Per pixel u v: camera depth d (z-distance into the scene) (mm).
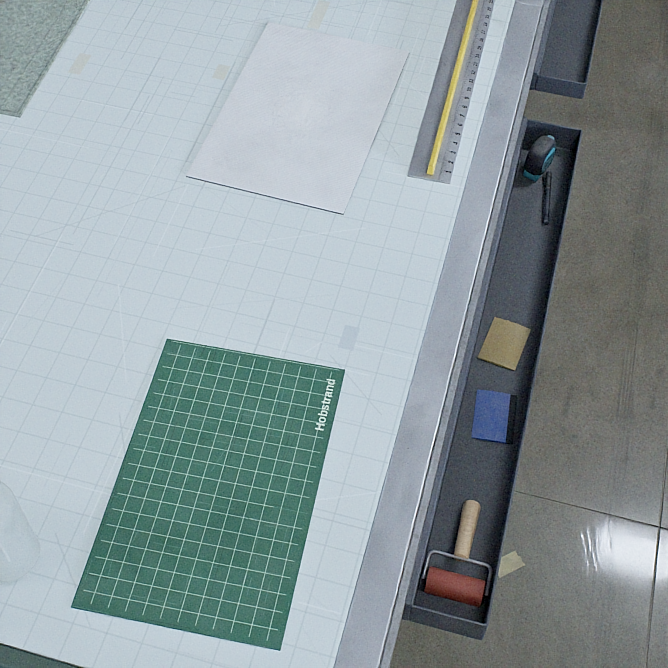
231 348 1670
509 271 2014
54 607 1421
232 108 1986
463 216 1841
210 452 1557
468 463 1772
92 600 1424
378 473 1542
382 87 2022
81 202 1850
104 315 1707
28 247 1790
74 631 1402
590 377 2734
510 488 1729
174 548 1469
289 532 1483
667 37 3528
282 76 2039
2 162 1906
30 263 1770
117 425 1587
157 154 1920
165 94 2013
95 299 1726
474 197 1867
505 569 2424
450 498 1734
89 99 2004
